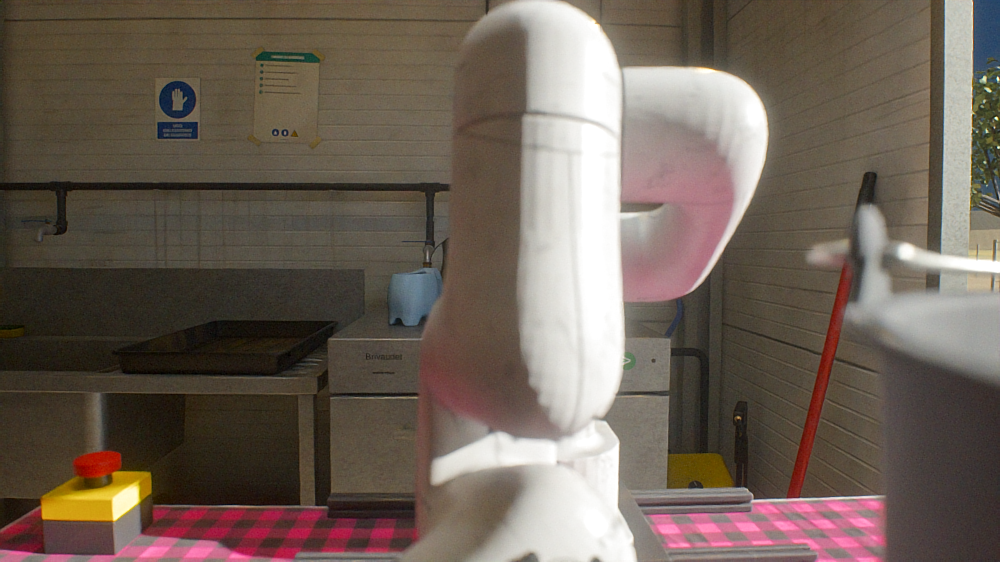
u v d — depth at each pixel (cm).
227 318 198.4
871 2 127.8
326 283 199.3
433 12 205.9
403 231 208.8
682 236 45.4
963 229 108.5
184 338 173.4
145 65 202.6
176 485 209.1
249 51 203.9
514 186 25.9
